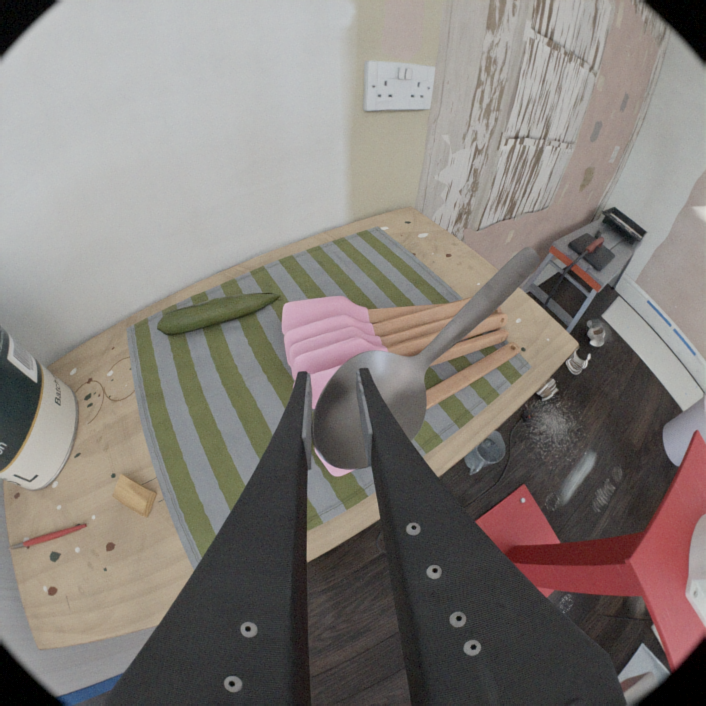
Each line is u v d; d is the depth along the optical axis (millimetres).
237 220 422
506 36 335
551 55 398
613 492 911
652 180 1071
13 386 187
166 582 203
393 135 445
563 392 1211
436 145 507
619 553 354
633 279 1525
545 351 369
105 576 192
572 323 1133
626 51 423
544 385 1136
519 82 446
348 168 458
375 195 535
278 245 504
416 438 302
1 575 141
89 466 261
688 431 841
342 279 438
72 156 206
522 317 405
